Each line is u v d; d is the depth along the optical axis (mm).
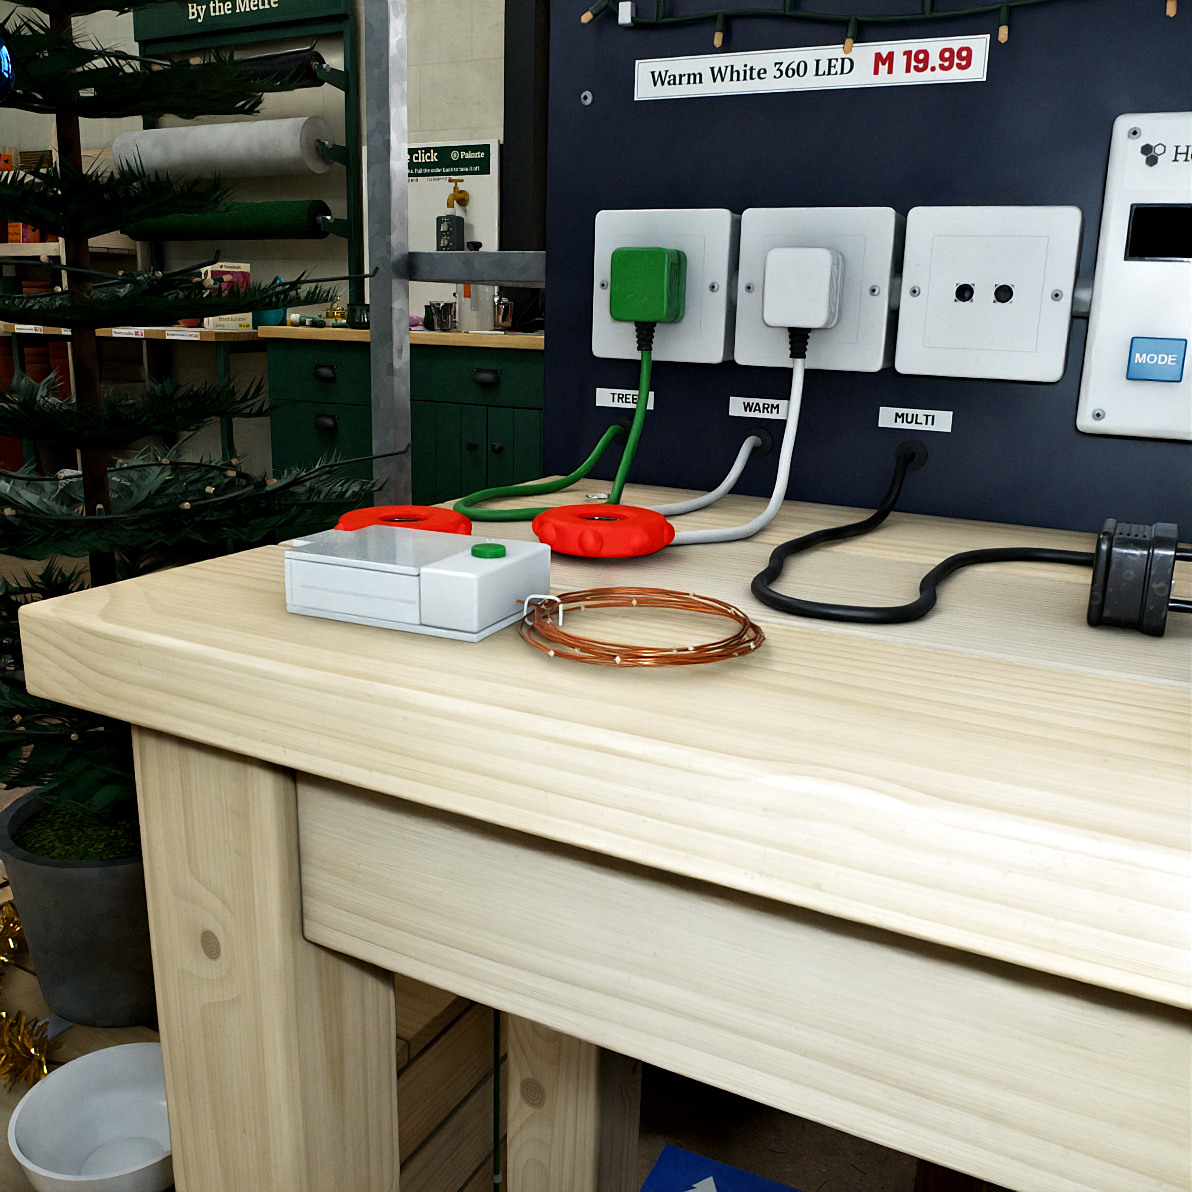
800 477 646
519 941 356
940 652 360
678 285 610
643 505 615
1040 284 534
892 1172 1267
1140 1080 272
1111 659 358
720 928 320
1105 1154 280
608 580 443
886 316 572
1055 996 278
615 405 691
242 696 339
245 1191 436
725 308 611
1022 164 557
